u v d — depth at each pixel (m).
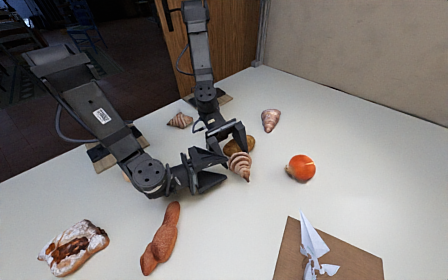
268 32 1.007
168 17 1.188
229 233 0.426
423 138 0.619
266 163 0.572
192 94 0.887
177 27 1.272
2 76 3.034
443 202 0.457
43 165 0.609
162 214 0.467
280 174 0.540
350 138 0.635
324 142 0.627
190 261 0.389
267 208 0.466
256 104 0.818
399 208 0.451
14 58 2.185
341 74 0.837
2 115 2.155
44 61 0.303
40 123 2.000
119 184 0.540
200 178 0.472
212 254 0.397
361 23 0.689
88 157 0.626
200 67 0.522
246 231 0.428
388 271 0.361
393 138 0.626
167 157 0.609
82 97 0.312
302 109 0.774
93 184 0.544
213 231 0.431
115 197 0.509
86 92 0.314
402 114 0.719
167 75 2.769
